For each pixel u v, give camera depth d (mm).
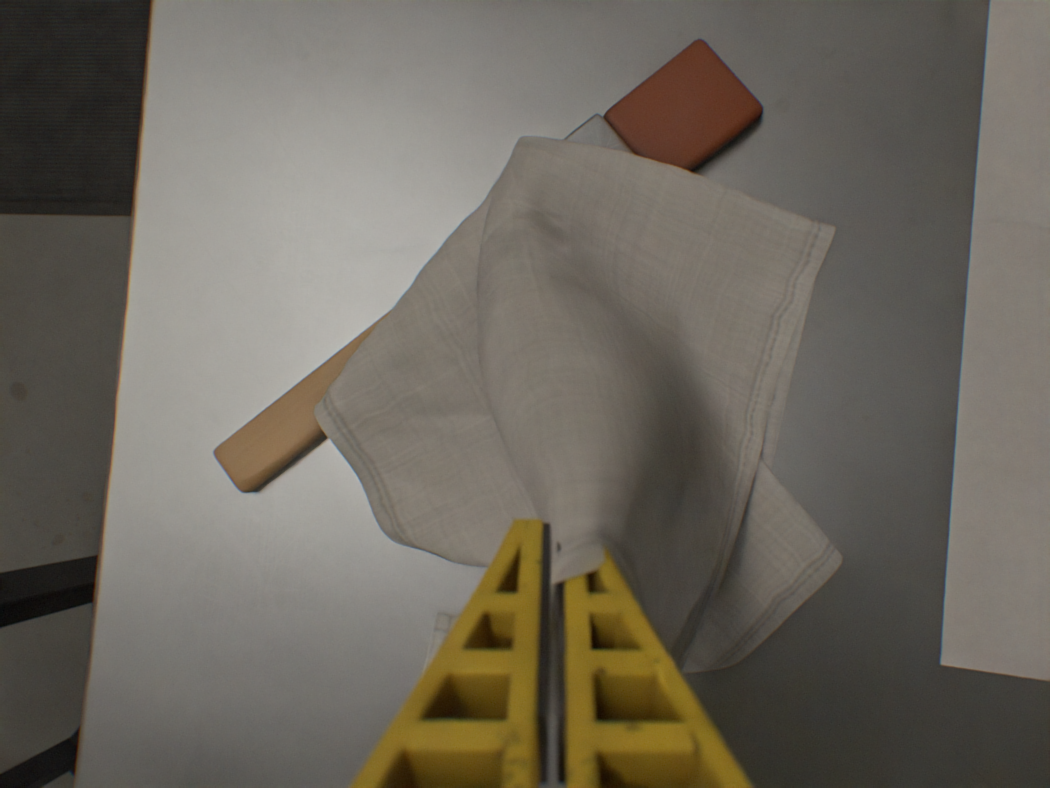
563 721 67
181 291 249
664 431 138
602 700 73
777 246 228
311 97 253
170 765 232
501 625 80
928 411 227
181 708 233
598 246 214
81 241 1228
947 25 239
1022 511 221
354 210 247
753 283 231
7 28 1277
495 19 251
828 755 218
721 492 200
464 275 224
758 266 230
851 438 227
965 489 223
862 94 239
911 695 218
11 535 1181
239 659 234
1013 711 216
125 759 233
